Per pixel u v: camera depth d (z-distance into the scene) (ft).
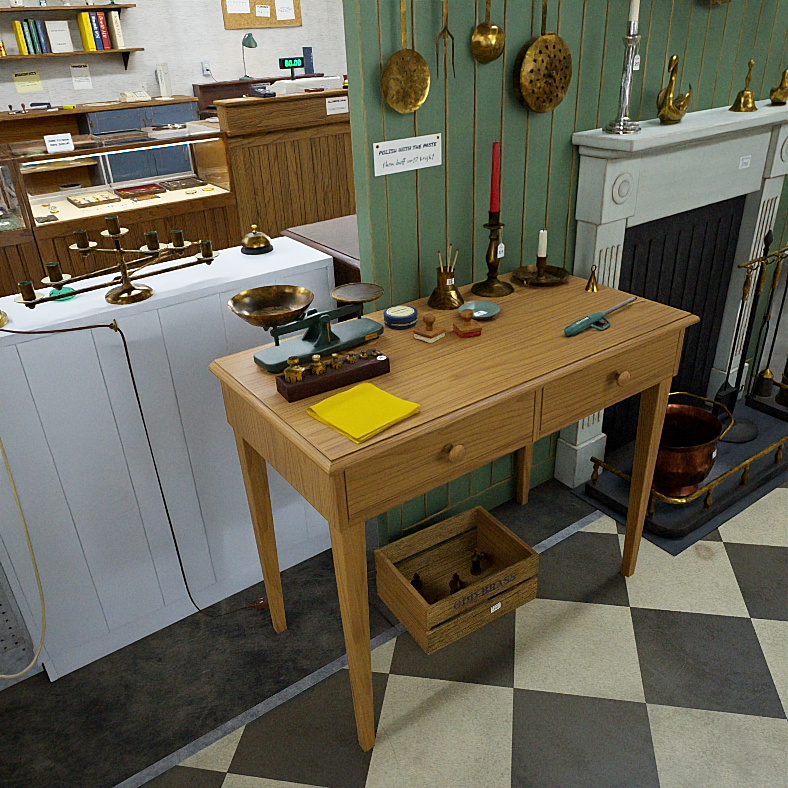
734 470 7.162
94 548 5.526
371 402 4.232
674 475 7.237
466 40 5.173
